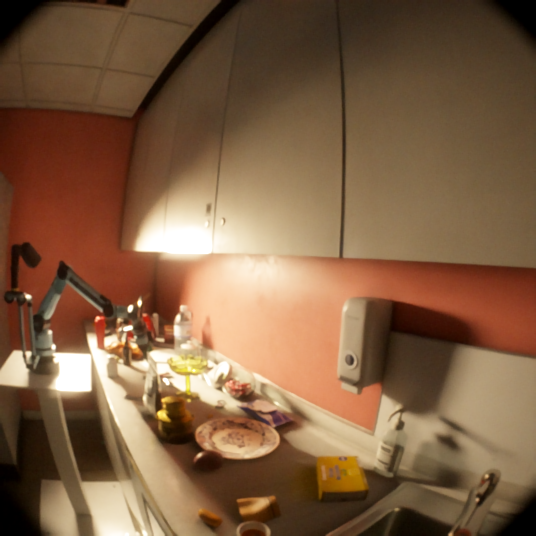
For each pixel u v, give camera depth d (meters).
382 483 0.645
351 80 0.533
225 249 0.895
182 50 1.554
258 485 0.656
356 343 0.785
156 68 1.573
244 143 0.842
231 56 0.962
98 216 2.228
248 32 0.878
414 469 0.676
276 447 0.823
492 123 0.322
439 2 0.342
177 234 1.222
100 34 1.117
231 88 0.935
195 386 1.288
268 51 0.771
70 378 1.058
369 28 0.483
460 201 0.377
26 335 1.886
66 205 2.061
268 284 1.286
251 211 0.796
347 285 0.961
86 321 2.175
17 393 1.704
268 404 1.078
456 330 0.665
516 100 0.283
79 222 2.138
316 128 0.614
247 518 0.503
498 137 0.318
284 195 0.692
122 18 1.036
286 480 0.683
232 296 1.512
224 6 1.158
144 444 0.775
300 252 0.644
